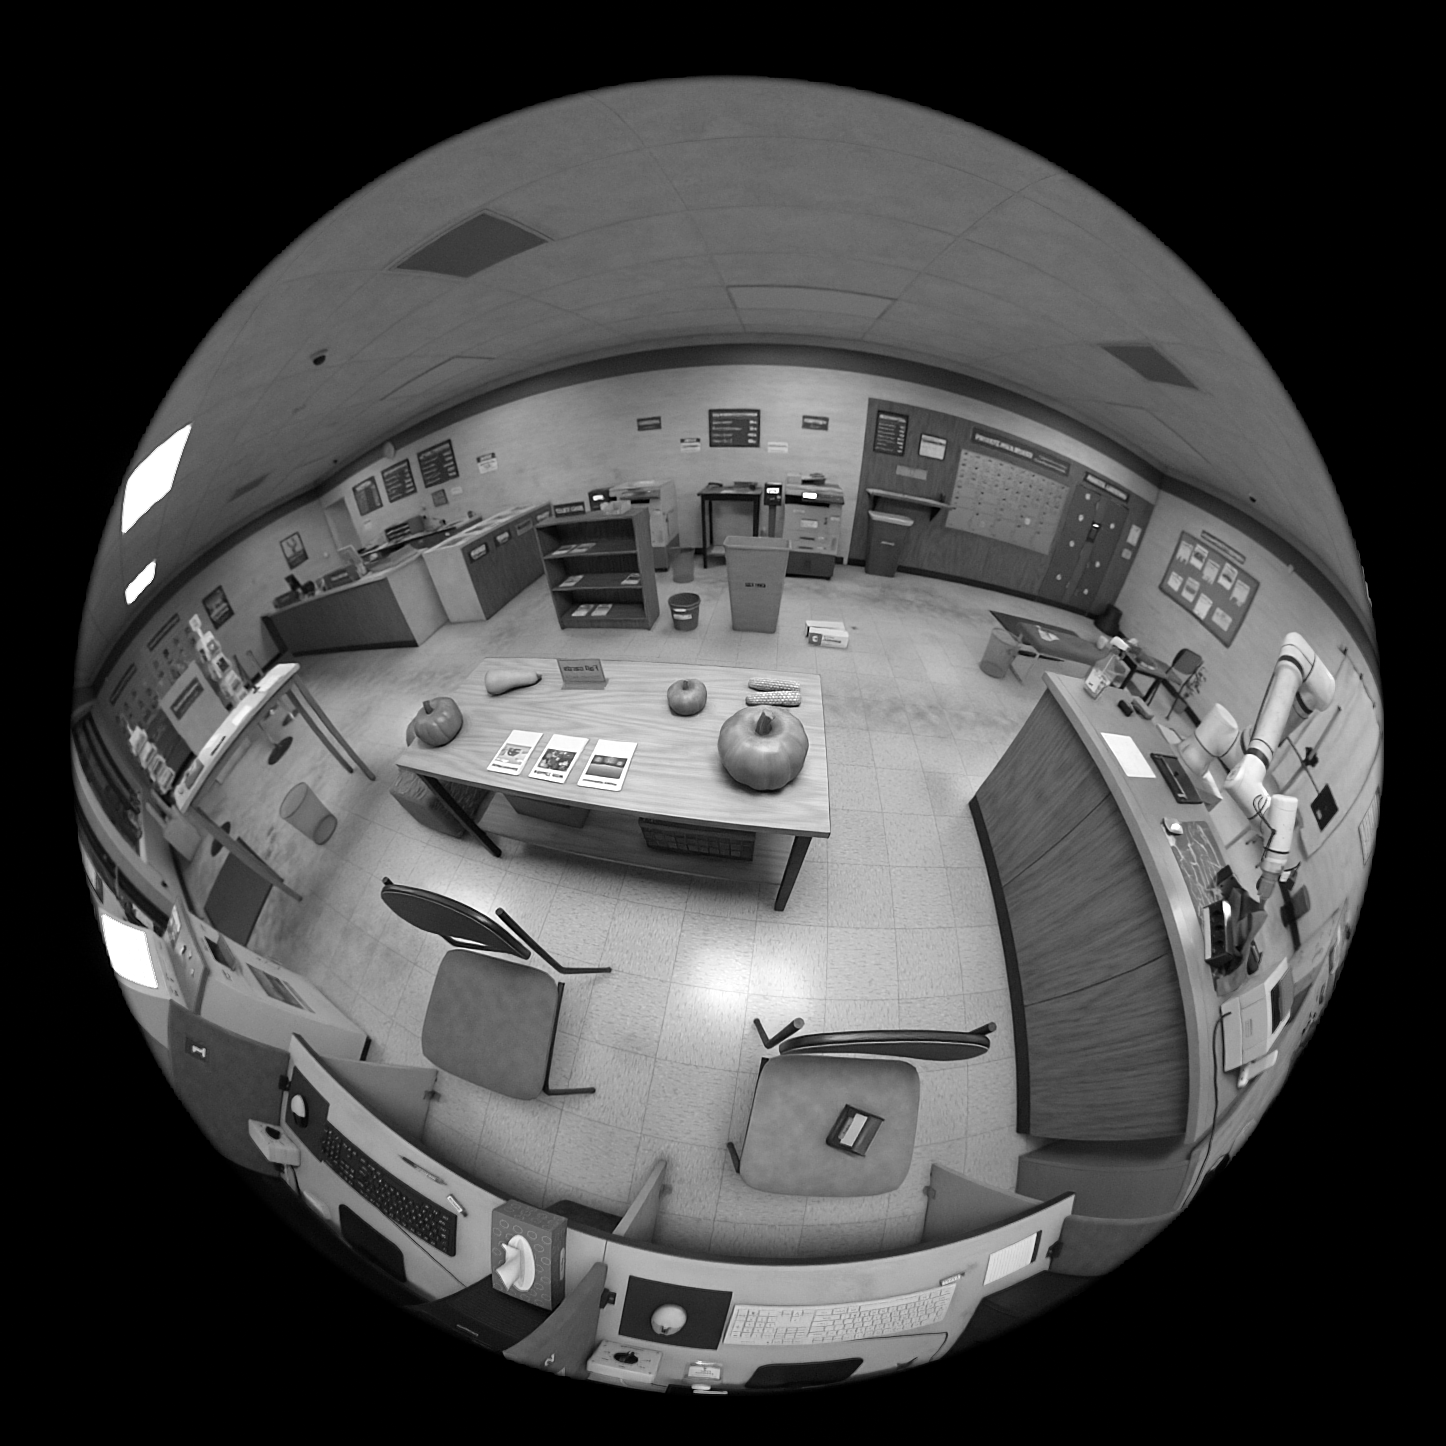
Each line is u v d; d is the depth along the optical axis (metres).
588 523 2.700
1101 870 0.792
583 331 2.016
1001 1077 0.836
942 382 2.486
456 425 3.198
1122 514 2.698
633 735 1.116
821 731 1.122
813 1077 0.687
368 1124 0.284
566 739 1.099
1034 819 1.206
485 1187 0.283
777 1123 0.606
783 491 3.789
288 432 1.080
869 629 3.103
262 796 1.673
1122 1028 0.481
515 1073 0.651
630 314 1.808
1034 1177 0.421
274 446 1.091
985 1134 0.682
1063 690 1.078
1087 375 1.183
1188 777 0.740
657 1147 0.784
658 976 1.253
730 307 1.810
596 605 3.223
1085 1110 0.432
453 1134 0.667
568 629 3.156
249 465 0.980
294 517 3.221
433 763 1.028
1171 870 0.531
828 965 1.274
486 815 1.508
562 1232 0.237
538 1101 0.855
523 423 3.292
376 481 3.625
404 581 2.791
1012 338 1.252
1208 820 0.599
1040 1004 0.874
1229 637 1.615
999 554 3.734
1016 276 0.538
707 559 4.375
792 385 2.878
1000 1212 0.271
